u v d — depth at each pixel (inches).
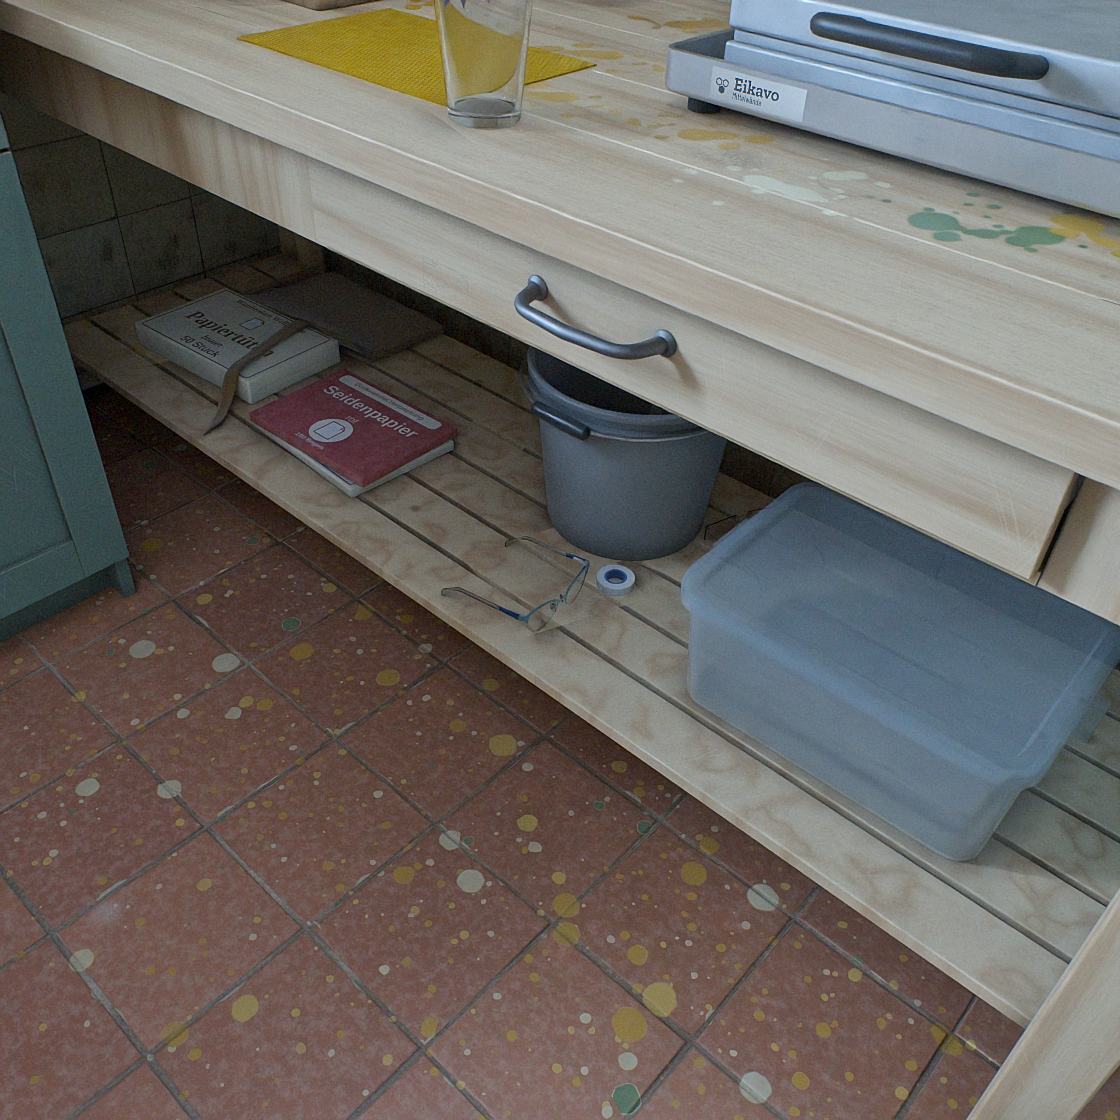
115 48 39.95
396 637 61.43
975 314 24.22
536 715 57.11
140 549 66.84
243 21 43.07
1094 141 28.35
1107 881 40.62
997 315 24.22
